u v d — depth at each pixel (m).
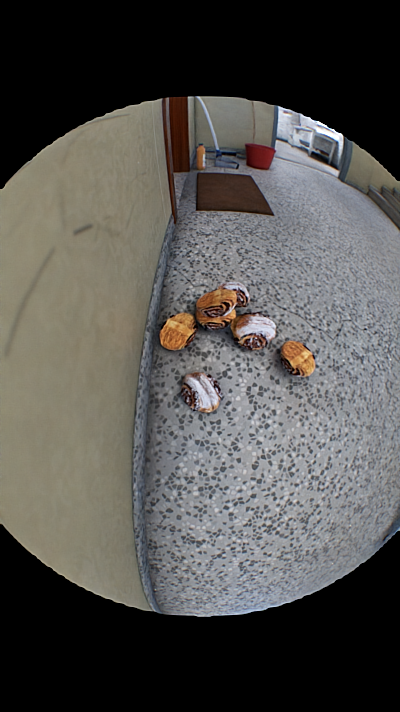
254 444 0.529
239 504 0.466
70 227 0.183
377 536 0.313
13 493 0.089
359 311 0.692
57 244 0.169
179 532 0.432
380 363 0.609
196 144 1.424
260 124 1.007
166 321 0.612
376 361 0.612
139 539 0.367
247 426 0.547
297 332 0.651
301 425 0.543
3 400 0.112
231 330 0.652
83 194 0.183
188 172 1.179
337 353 0.624
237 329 0.564
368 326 0.667
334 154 1.714
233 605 0.257
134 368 0.486
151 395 0.579
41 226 0.132
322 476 0.482
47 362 0.181
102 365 0.320
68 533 0.145
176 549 0.406
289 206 0.975
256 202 0.943
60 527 0.136
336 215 0.999
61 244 0.177
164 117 0.305
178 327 0.594
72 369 0.232
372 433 0.517
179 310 0.679
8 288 0.112
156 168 0.454
